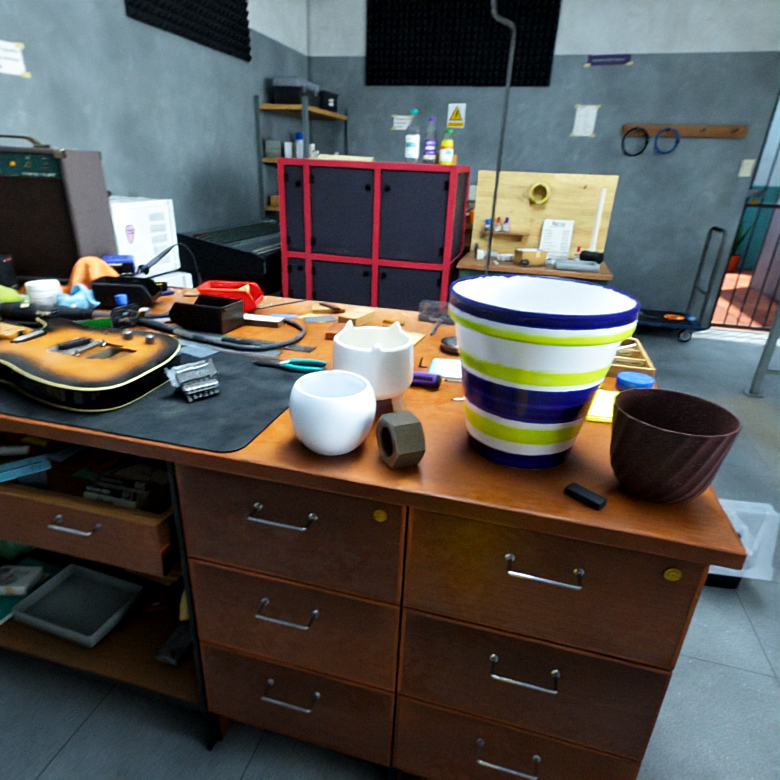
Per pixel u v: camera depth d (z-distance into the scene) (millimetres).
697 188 4158
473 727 929
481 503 743
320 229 2713
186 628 1265
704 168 4098
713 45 3813
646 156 4164
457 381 1149
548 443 801
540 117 4249
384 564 842
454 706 921
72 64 2358
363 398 814
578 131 4217
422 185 2503
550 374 729
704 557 684
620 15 3883
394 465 806
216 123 3414
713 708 1306
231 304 1403
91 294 1560
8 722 1208
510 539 763
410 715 960
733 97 3894
